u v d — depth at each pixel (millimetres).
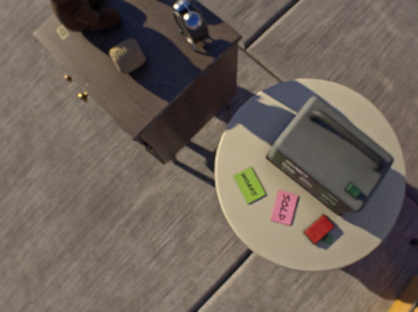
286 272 1304
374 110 846
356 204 644
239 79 1480
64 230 1322
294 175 746
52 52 847
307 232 765
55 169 1378
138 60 788
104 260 1300
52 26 866
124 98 819
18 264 1281
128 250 1312
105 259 1301
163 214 1347
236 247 1323
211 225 1341
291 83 857
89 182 1369
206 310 1266
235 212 784
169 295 1276
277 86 855
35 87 1462
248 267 1306
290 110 841
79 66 838
